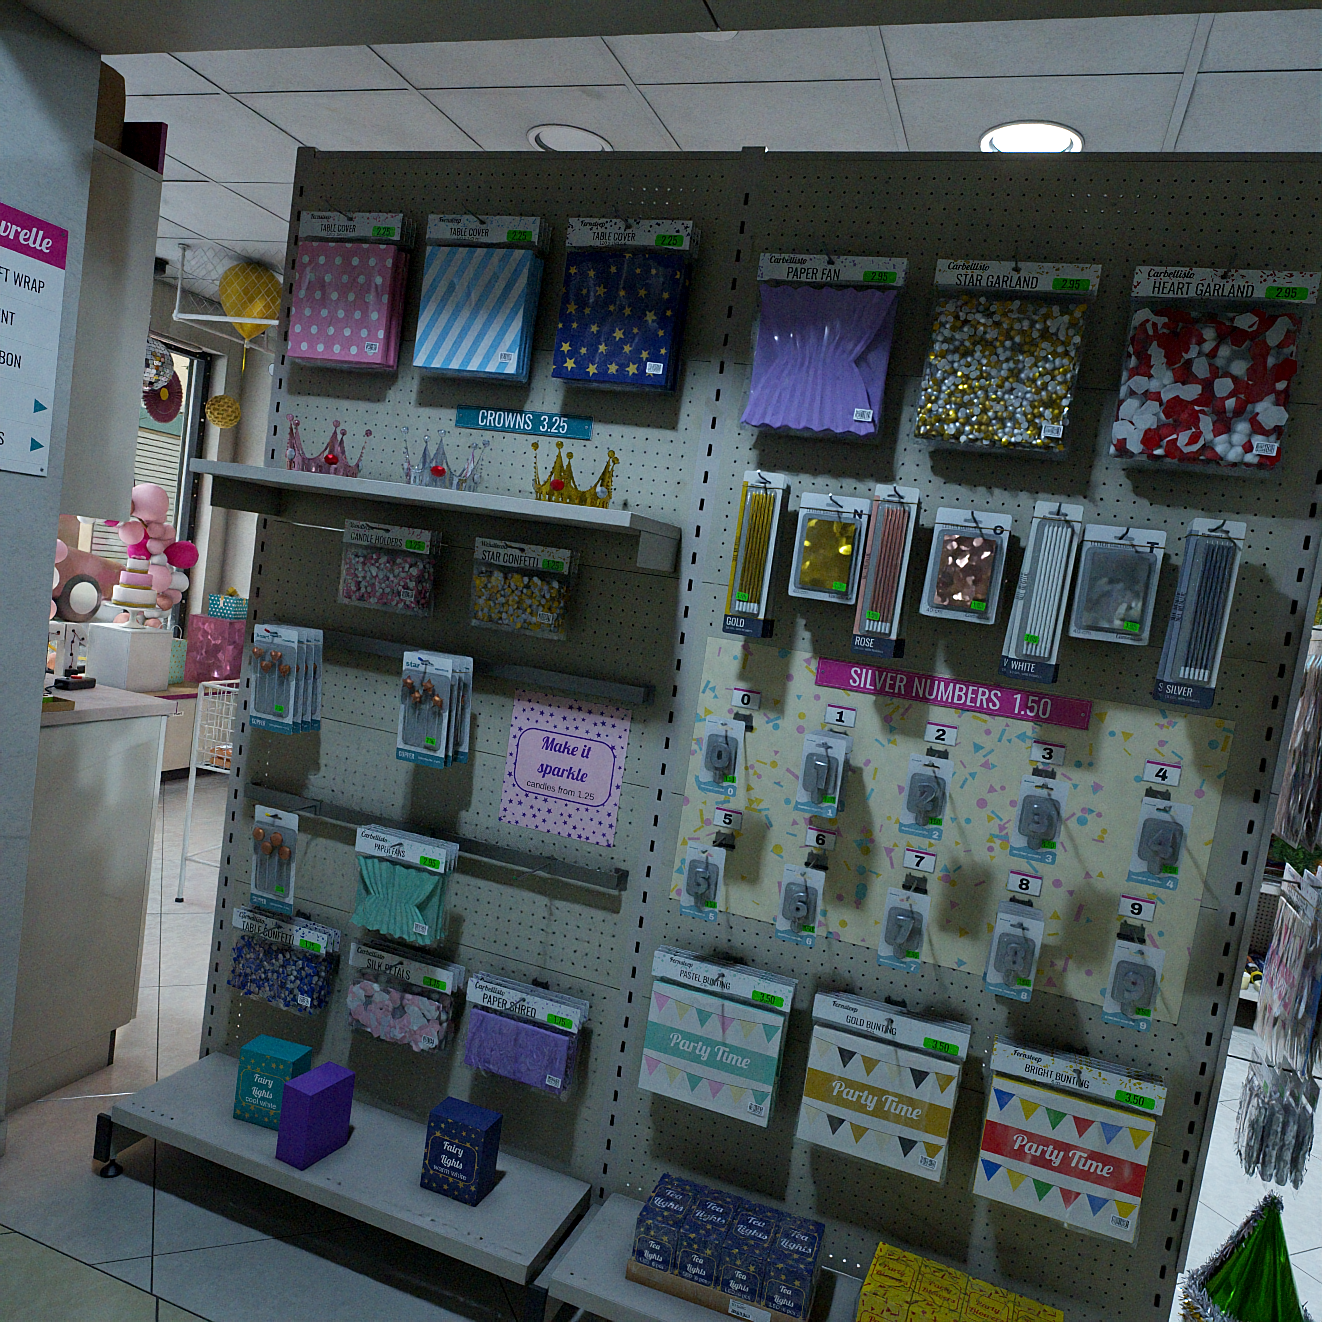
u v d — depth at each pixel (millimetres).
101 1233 1940
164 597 5446
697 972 1859
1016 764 1737
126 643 4915
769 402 1778
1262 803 1618
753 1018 1823
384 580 2039
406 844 1978
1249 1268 1683
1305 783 1564
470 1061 2012
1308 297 1511
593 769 1994
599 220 1872
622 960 1989
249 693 2261
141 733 2444
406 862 1980
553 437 1998
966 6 1393
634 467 1945
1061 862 1719
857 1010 1765
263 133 3060
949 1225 1801
